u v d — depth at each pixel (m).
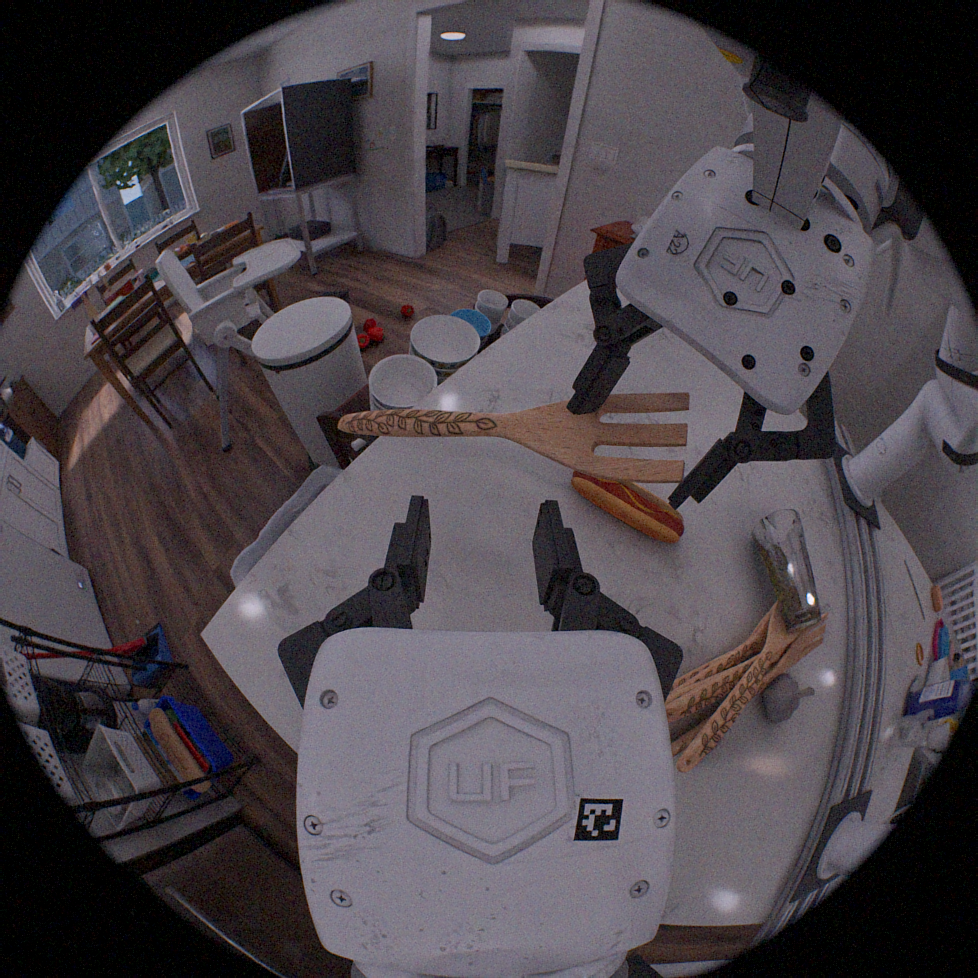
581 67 0.638
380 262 2.389
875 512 0.393
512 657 0.082
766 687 0.281
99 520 1.112
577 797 0.054
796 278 0.070
